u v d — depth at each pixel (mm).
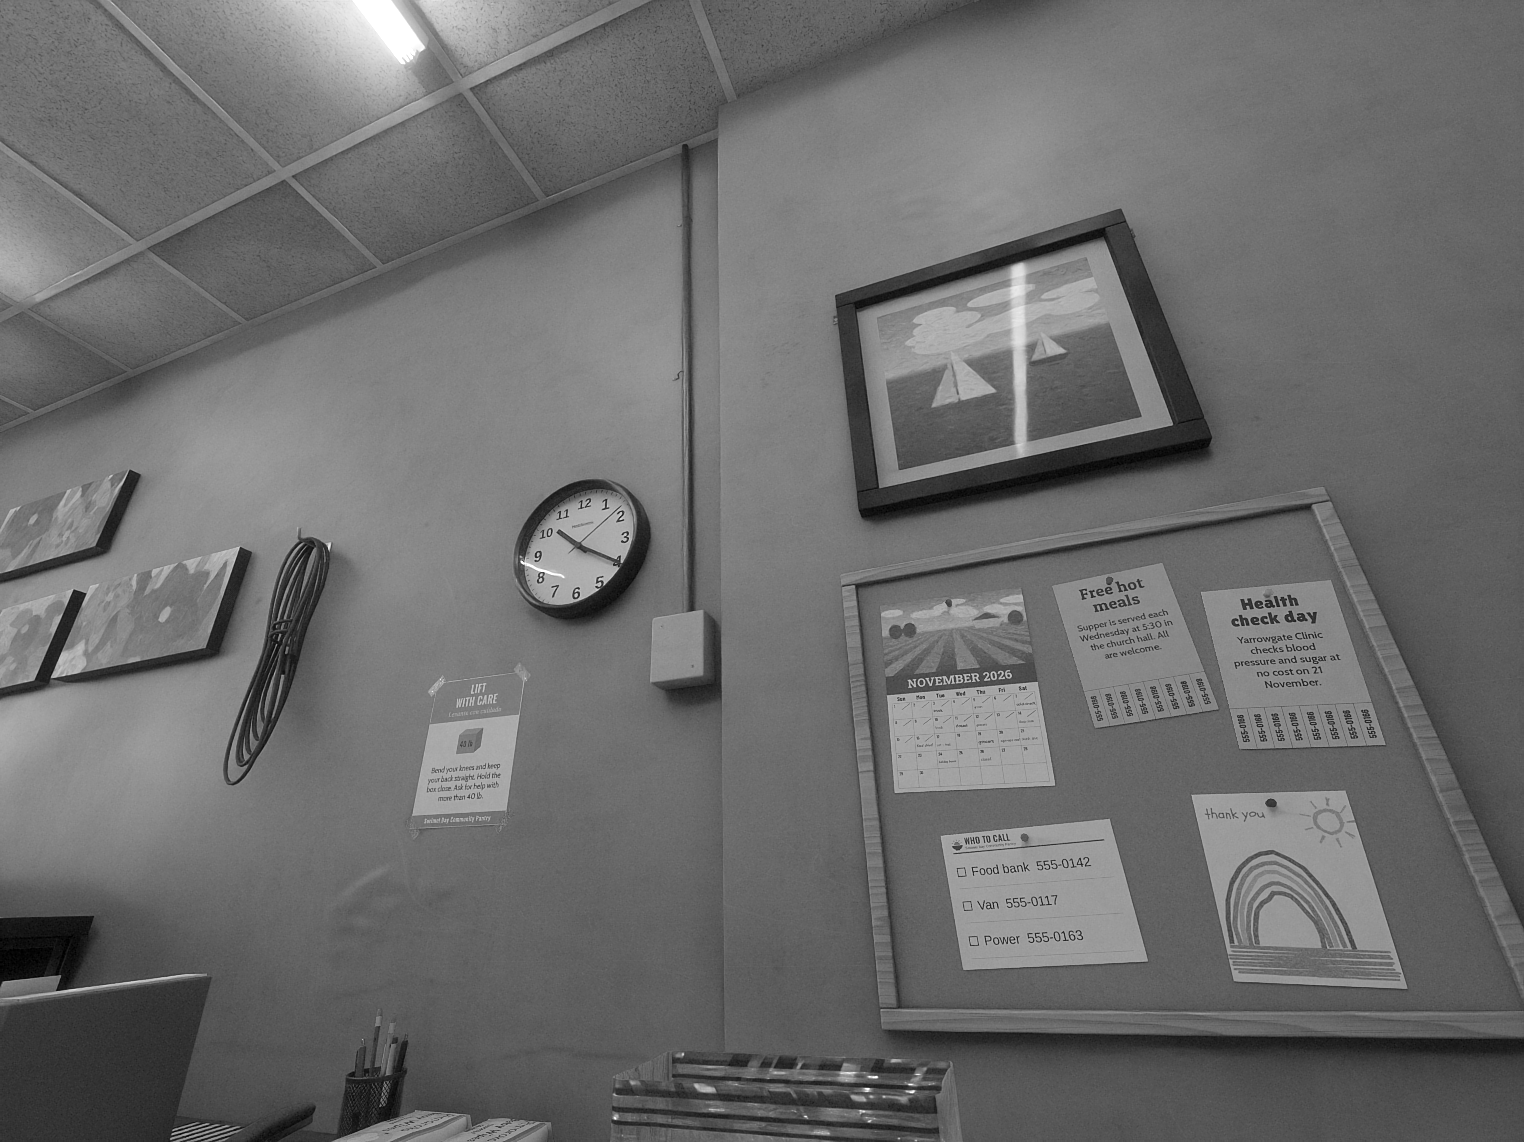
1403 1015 640
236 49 1543
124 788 1565
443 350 1820
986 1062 754
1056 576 930
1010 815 833
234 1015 1209
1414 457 844
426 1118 900
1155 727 816
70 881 1504
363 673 1439
